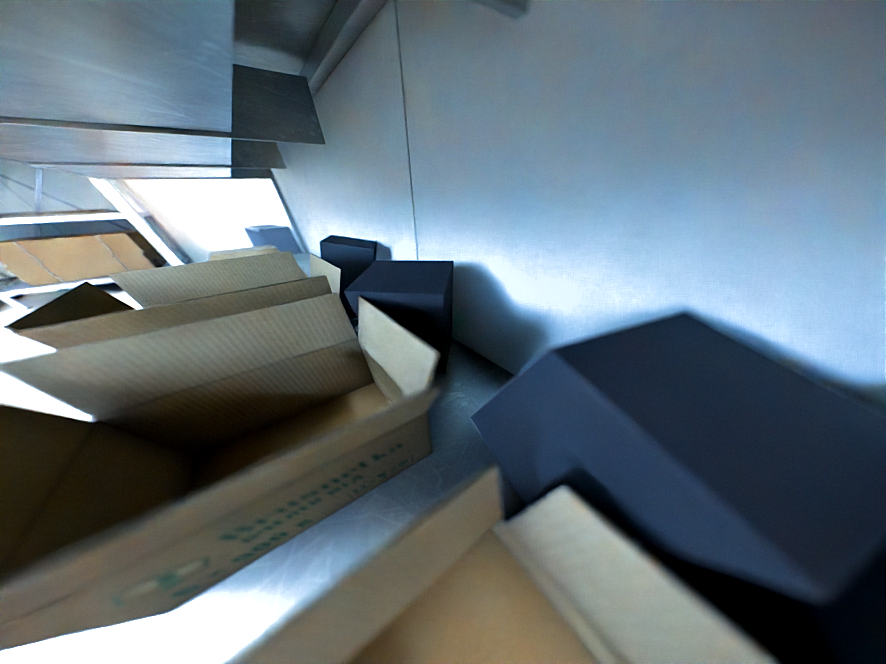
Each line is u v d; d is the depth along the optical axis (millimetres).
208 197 1746
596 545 127
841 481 95
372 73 385
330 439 125
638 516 124
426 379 211
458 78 281
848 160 134
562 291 310
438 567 157
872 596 91
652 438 105
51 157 619
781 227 161
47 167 734
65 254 1313
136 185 1540
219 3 169
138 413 261
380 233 651
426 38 288
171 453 304
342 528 260
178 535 140
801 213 152
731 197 170
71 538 178
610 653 146
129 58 226
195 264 467
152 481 260
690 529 101
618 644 134
